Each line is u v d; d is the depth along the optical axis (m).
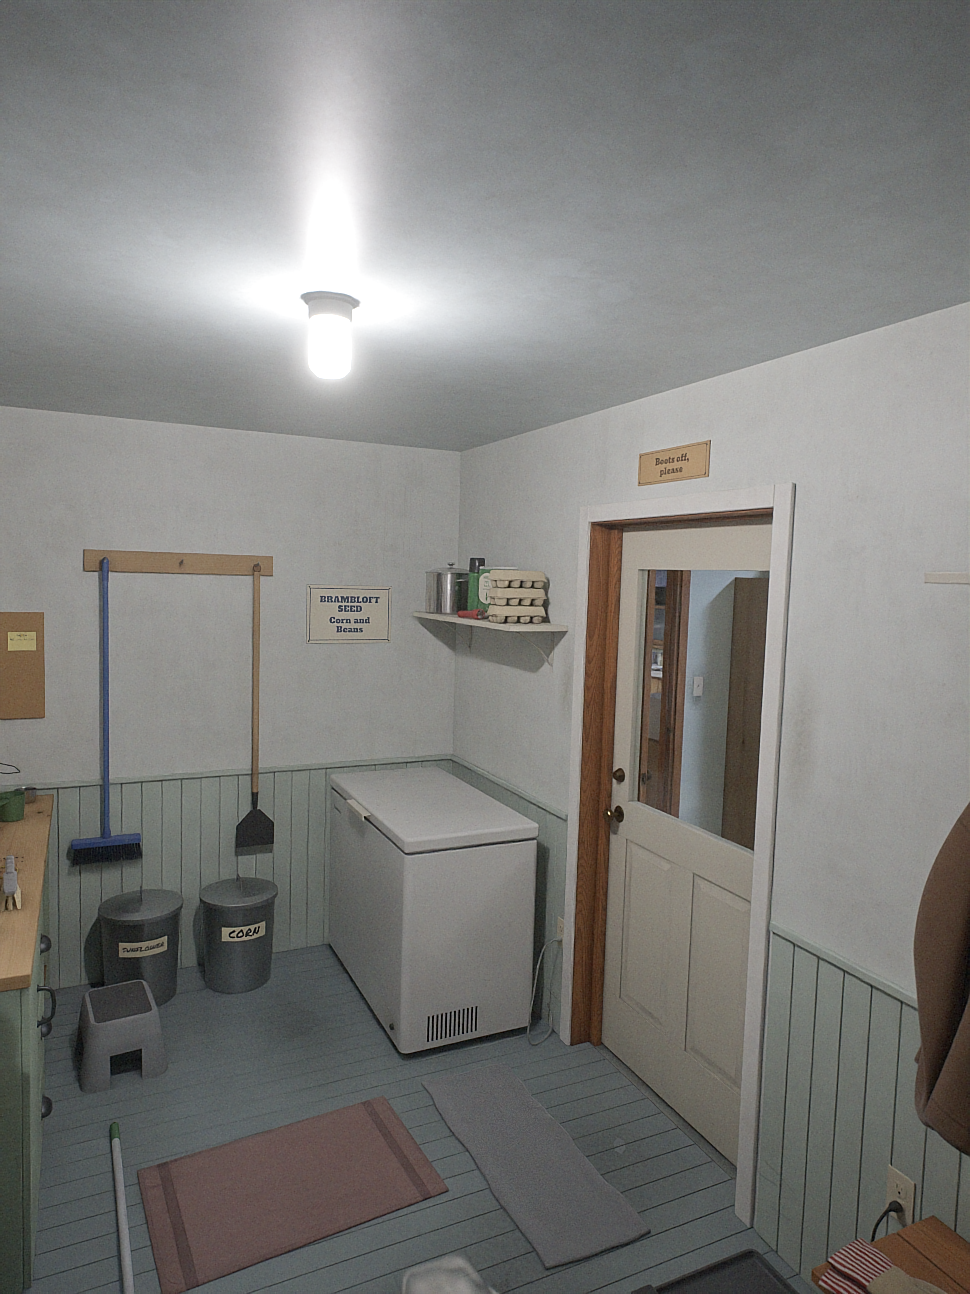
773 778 2.293
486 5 0.909
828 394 2.135
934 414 1.871
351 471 3.979
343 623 4.021
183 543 3.685
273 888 3.742
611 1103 2.939
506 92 1.070
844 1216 2.102
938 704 1.867
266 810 3.934
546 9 0.913
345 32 0.962
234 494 3.760
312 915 4.074
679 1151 2.705
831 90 1.047
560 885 3.340
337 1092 2.954
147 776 3.685
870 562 2.024
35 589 3.456
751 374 2.379
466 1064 3.148
